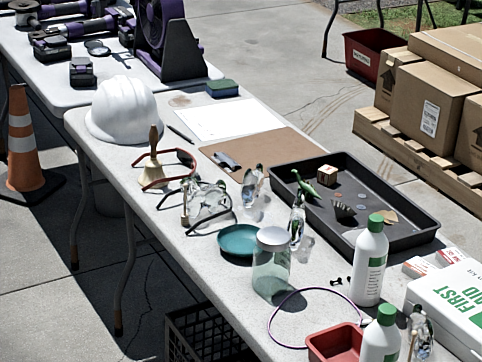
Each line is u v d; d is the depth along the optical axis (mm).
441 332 1619
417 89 3723
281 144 2350
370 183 2148
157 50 2795
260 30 5406
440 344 1632
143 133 2319
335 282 1795
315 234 1958
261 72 4776
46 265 3036
